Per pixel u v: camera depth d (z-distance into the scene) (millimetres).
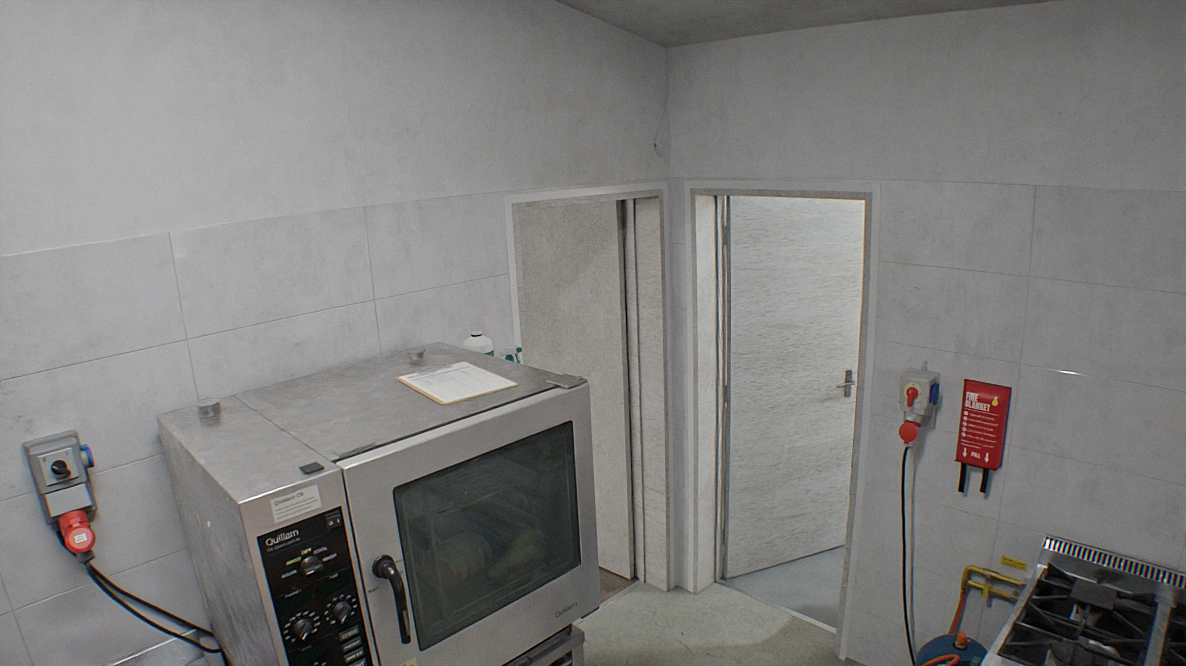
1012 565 2415
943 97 2256
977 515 2486
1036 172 2098
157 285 1778
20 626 1634
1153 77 1798
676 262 3276
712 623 3407
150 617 1876
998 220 2219
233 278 1925
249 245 1943
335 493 1409
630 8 2576
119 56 1612
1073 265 2076
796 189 2747
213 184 1844
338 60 2033
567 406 1840
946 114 2264
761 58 2721
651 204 3187
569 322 3662
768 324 3456
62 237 1595
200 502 1556
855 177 2563
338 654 1461
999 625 2493
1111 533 2142
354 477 1435
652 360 3398
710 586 3716
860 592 2929
